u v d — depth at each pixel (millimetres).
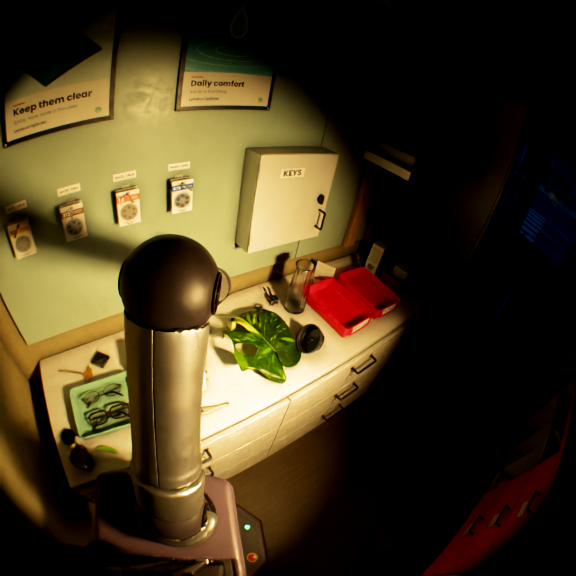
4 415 470
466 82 1103
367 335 1122
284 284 1267
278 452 1573
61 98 401
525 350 2549
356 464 1562
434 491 1422
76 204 563
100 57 394
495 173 1305
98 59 394
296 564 1063
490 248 1997
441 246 1774
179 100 579
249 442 956
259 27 536
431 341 2448
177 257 244
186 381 274
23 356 716
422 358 2282
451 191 1589
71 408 689
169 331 255
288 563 1065
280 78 687
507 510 783
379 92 906
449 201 1624
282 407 898
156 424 272
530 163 1653
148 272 234
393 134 1104
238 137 751
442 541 1141
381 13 623
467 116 1299
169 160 679
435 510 1317
